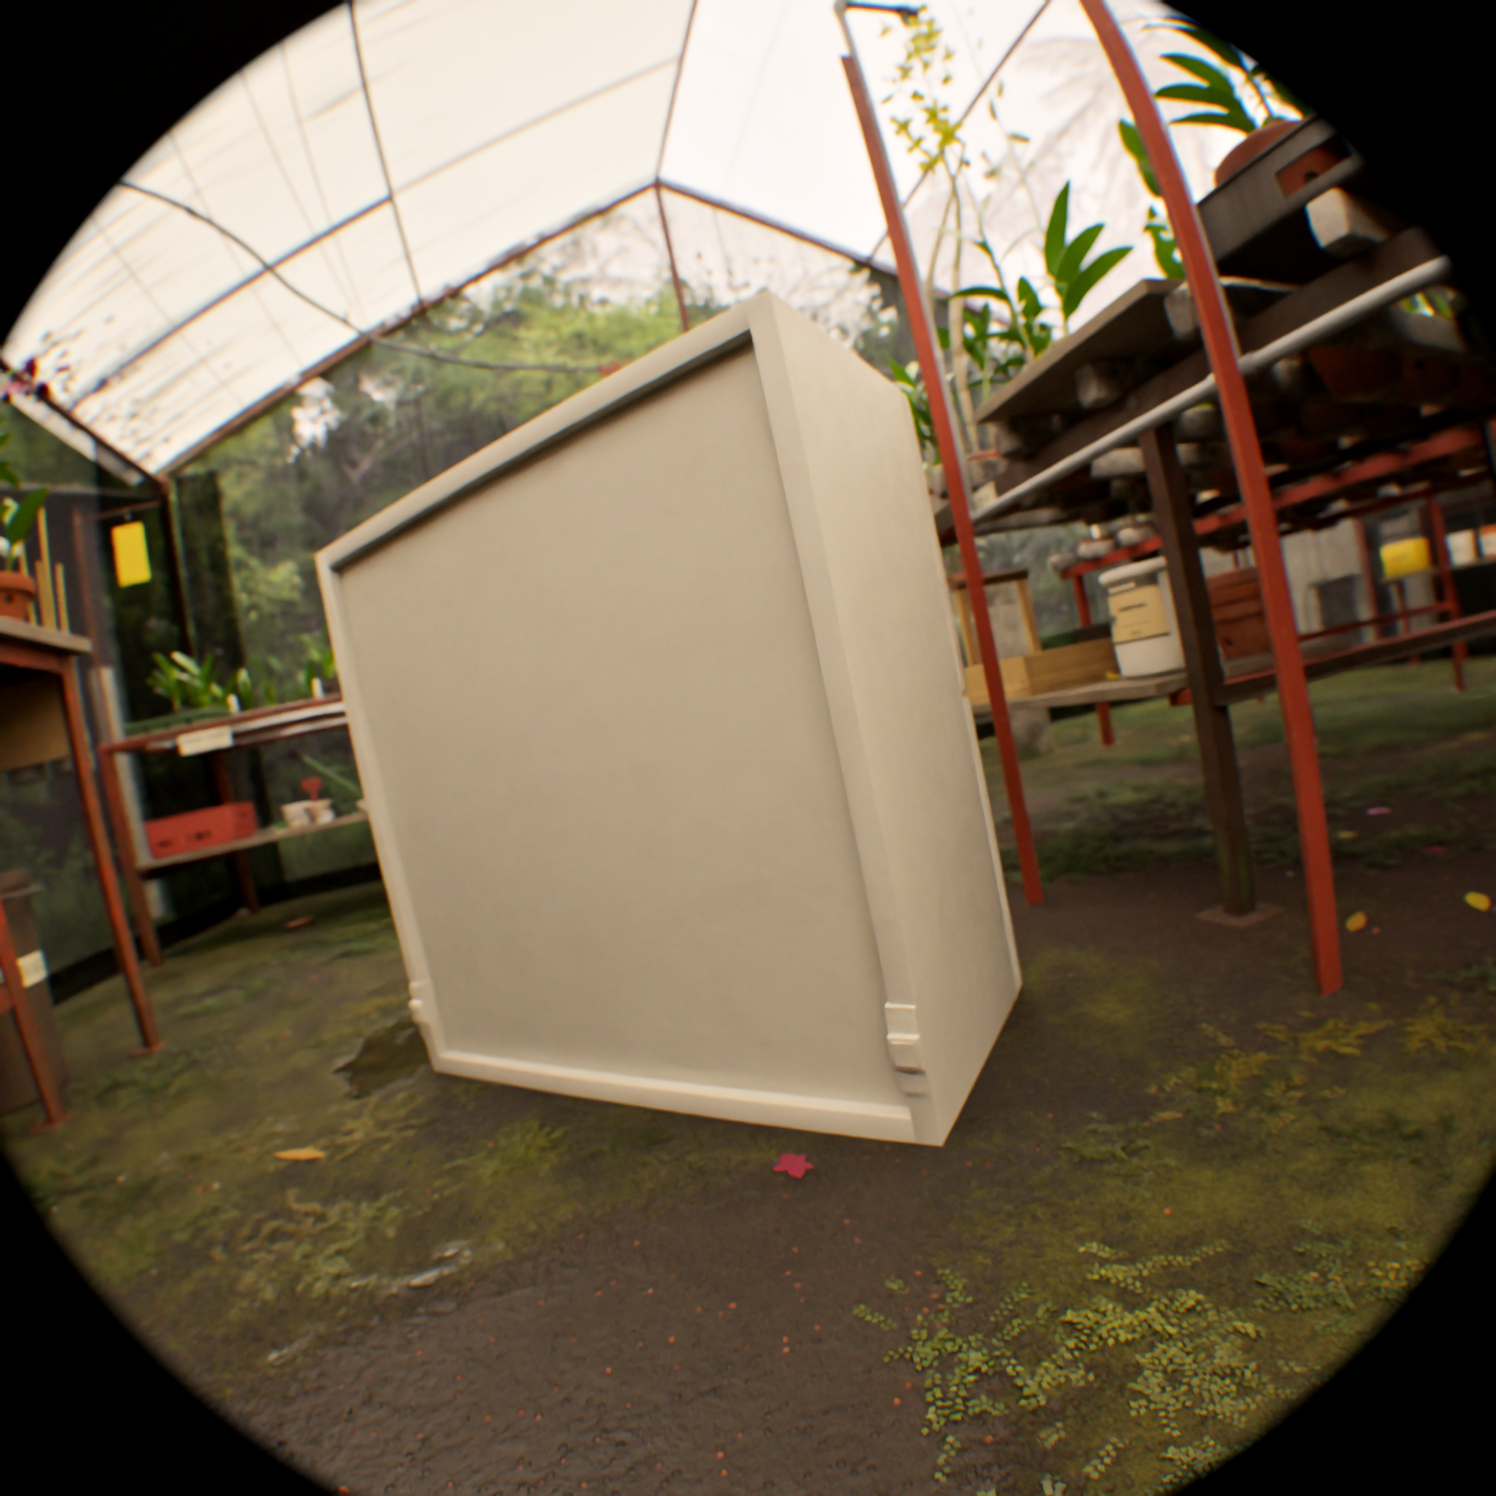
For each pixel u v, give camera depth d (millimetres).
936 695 808
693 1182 660
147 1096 1095
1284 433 1199
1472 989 625
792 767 680
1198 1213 478
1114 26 670
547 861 869
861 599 664
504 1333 500
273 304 2813
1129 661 1140
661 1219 613
